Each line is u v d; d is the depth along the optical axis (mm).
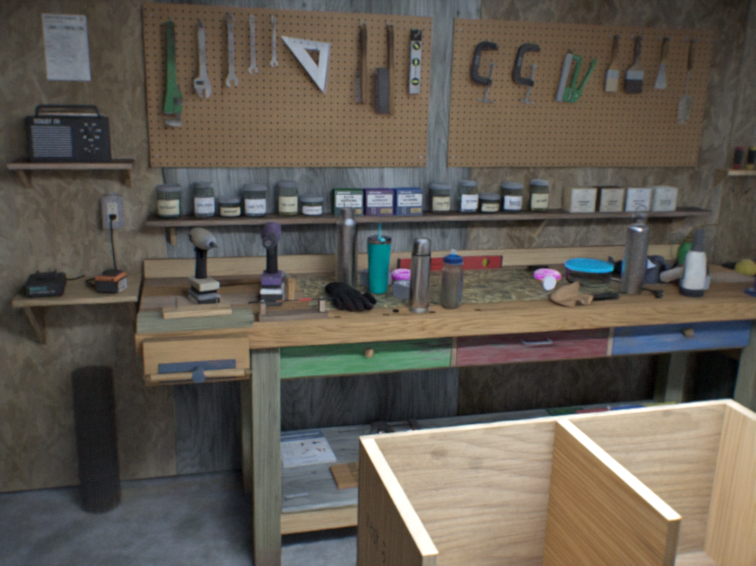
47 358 2854
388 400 3258
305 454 2879
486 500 1199
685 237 3418
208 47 2691
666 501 1300
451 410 3349
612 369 3505
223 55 2711
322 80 2767
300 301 2569
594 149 3169
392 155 2960
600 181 3239
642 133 3205
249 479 3004
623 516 1022
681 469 1290
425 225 3093
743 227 3482
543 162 3127
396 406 3275
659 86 3111
